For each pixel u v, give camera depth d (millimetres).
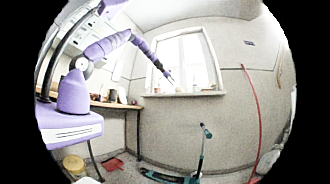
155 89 848
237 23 530
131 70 1134
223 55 615
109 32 481
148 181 349
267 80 303
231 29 586
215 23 714
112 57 786
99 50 195
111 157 566
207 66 771
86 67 156
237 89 501
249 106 407
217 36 675
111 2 171
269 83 282
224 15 623
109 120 725
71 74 106
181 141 615
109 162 457
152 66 1117
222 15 644
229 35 599
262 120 281
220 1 383
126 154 747
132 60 1145
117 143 746
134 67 1142
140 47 460
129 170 451
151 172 448
